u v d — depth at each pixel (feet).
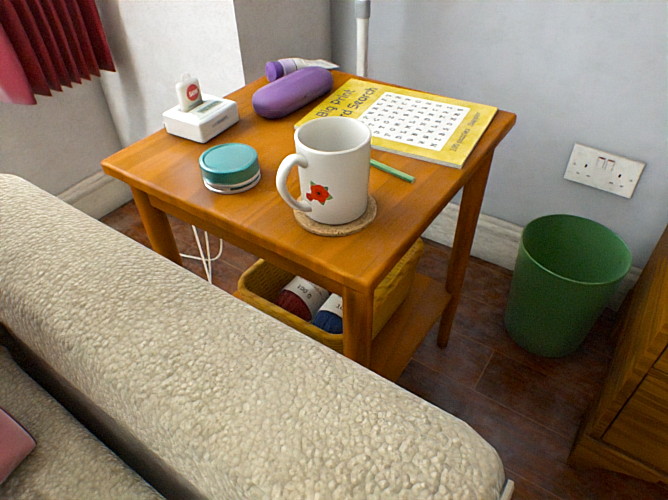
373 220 1.817
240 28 3.190
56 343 1.343
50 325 1.351
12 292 1.446
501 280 4.192
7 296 1.457
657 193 3.233
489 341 3.710
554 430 3.155
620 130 3.146
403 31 3.643
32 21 3.353
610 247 3.360
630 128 3.102
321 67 2.639
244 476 1.028
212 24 3.266
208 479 1.100
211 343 1.235
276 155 2.195
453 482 0.962
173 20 3.463
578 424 3.178
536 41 3.136
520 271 3.331
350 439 1.027
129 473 1.485
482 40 3.341
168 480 1.643
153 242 2.506
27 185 1.857
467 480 0.970
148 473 1.845
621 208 3.445
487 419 3.233
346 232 1.743
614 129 3.165
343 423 1.055
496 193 3.989
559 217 3.489
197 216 1.968
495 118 2.398
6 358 1.811
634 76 2.917
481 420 3.229
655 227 3.373
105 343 1.270
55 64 3.673
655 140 3.053
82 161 4.695
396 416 1.071
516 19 3.129
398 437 1.026
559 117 3.339
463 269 3.078
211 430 1.088
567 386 3.396
